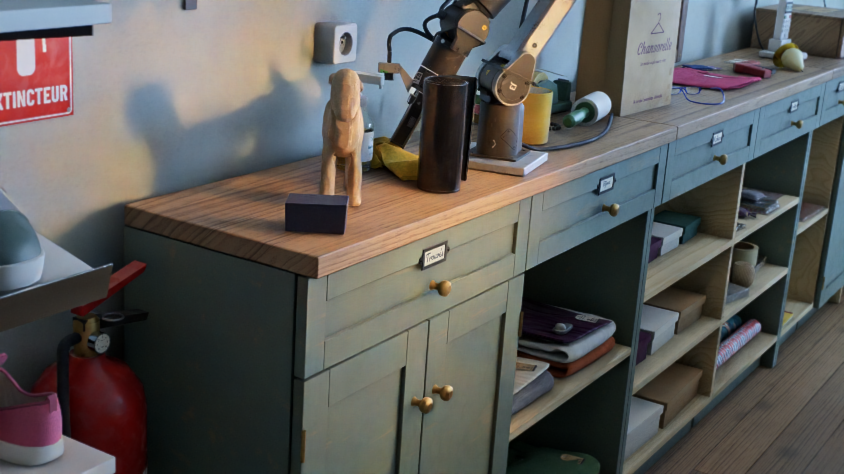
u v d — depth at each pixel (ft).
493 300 6.405
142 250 5.424
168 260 5.347
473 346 6.369
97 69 5.315
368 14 6.954
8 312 3.743
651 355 9.392
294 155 6.640
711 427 10.731
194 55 5.813
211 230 5.169
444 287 5.740
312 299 4.991
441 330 5.987
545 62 8.984
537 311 8.475
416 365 5.846
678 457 10.120
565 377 7.950
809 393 11.613
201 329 5.324
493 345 6.569
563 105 8.272
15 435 4.137
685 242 9.902
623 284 8.480
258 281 5.082
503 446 6.897
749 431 10.702
